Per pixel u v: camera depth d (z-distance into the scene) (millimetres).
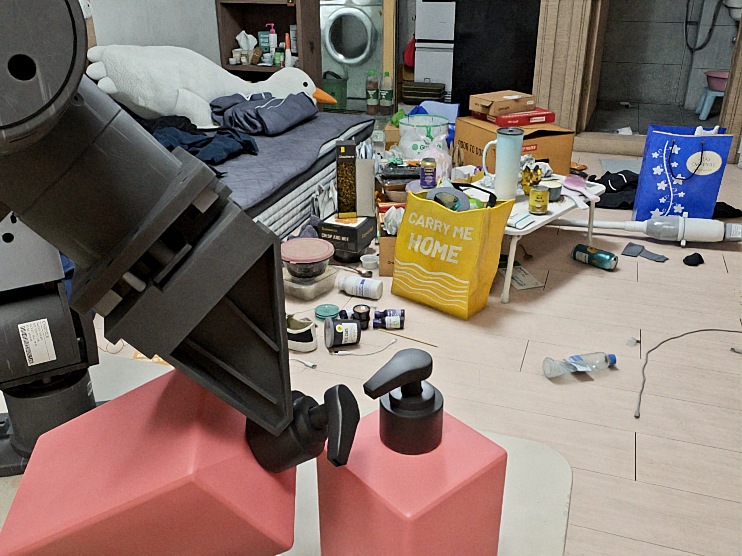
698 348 2082
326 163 3222
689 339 2131
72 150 257
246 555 333
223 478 306
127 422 344
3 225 473
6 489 526
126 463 320
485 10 4357
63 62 191
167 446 312
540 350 2075
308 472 542
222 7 4210
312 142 3253
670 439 1696
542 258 2694
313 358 2039
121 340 2072
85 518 310
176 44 3900
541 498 516
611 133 4572
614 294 2411
